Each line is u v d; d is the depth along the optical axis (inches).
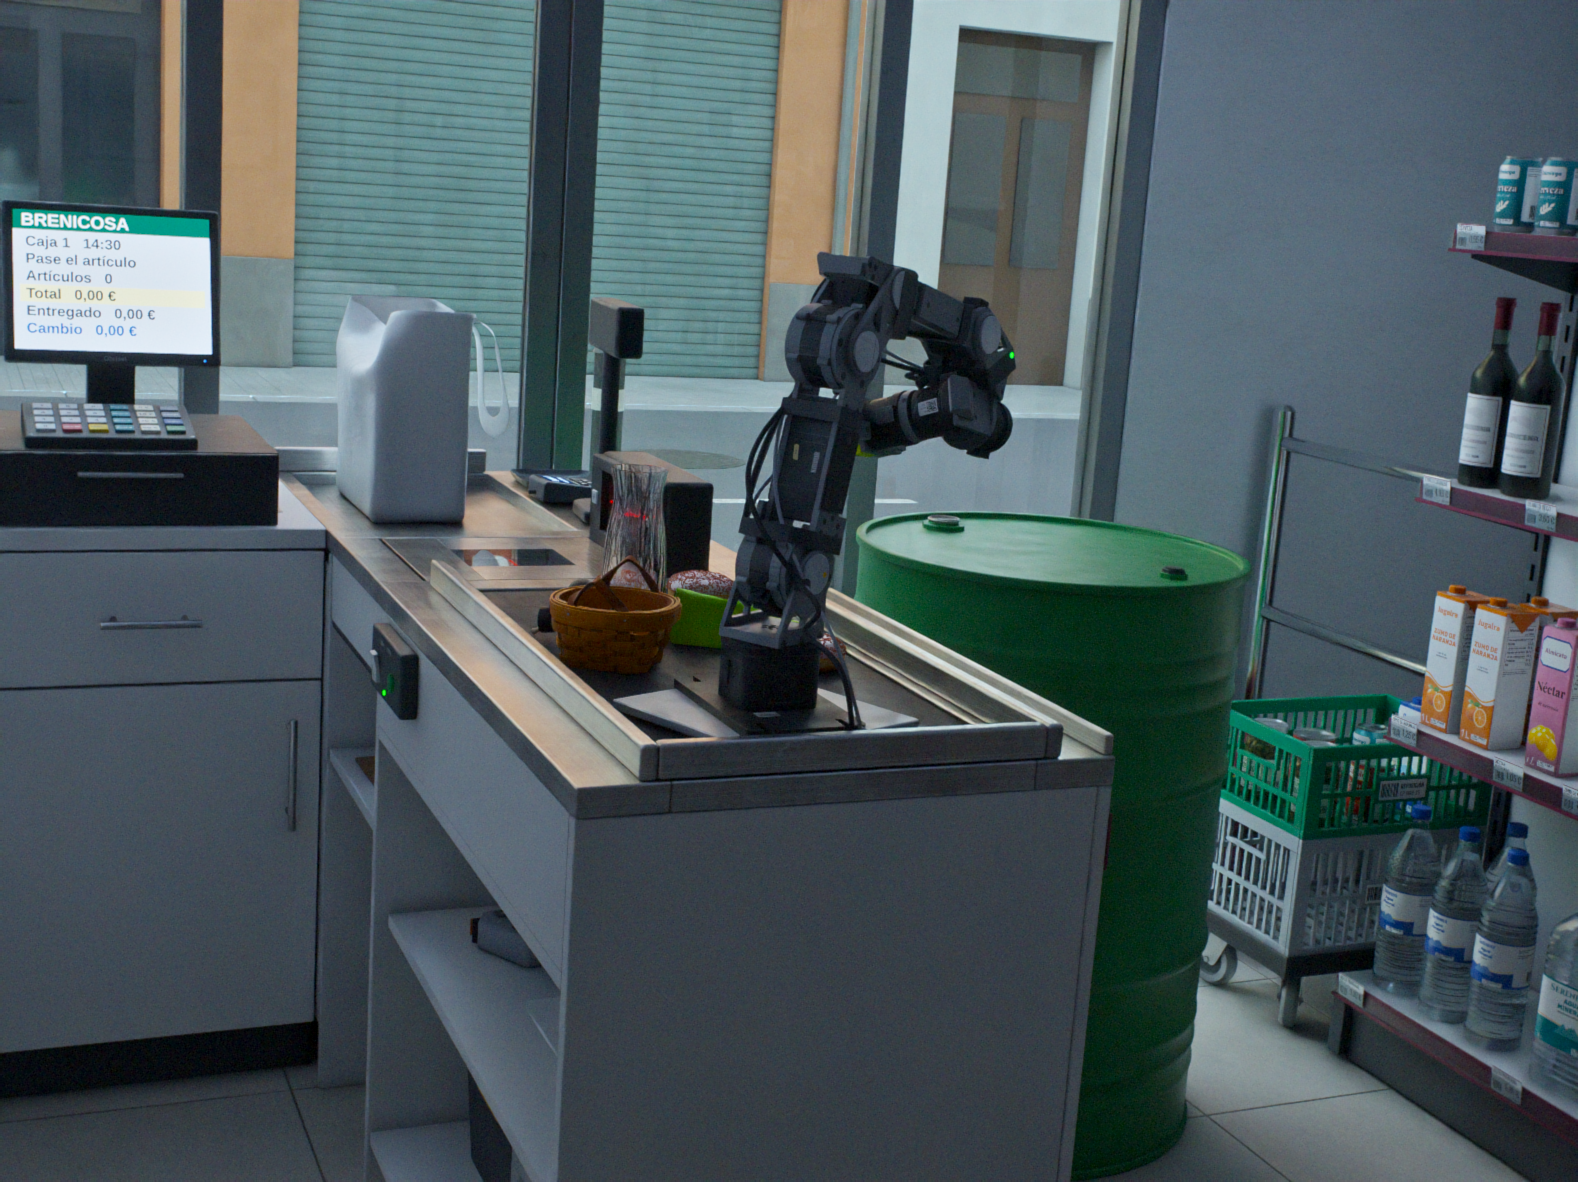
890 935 75.34
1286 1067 131.14
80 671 109.38
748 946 73.01
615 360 120.03
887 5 143.95
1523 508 118.02
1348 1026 132.27
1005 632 107.66
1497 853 134.27
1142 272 156.65
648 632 88.75
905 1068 76.91
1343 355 165.99
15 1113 112.94
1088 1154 113.96
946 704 83.80
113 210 117.40
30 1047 112.69
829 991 74.80
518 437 141.76
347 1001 117.92
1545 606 123.65
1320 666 172.03
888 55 144.79
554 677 79.60
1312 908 143.53
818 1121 75.84
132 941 113.69
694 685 80.71
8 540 106.47
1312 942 133.75
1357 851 133.61
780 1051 74.51
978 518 127.87
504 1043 88.54
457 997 93.05
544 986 95.01
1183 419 161.08
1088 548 119.65
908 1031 76.60
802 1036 74.75
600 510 114.09
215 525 111.61
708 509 106.43
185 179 127.65
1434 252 167.43
